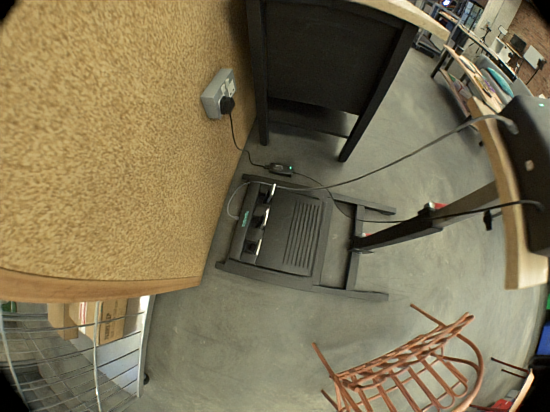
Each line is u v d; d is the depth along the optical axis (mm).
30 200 93
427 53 1686
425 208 330
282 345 626
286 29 412
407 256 748
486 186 172
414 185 883
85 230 192
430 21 201
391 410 259
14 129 54
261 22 375
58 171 134
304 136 984
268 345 627
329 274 735
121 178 259
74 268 166
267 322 665
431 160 949
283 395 527
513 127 98
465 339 282
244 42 569
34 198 100
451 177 908
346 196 815
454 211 245
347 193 865
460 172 925
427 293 672
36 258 99
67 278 151
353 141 749
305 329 652
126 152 257
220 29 392
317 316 671
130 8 132
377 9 260
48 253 120
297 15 362
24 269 75
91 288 197
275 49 486
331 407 485
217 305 687
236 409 488
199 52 357
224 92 476
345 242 783
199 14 284
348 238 789
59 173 136
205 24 323
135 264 321
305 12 348
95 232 213
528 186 85
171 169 408
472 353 462
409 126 1045
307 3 303
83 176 179
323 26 377
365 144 972
